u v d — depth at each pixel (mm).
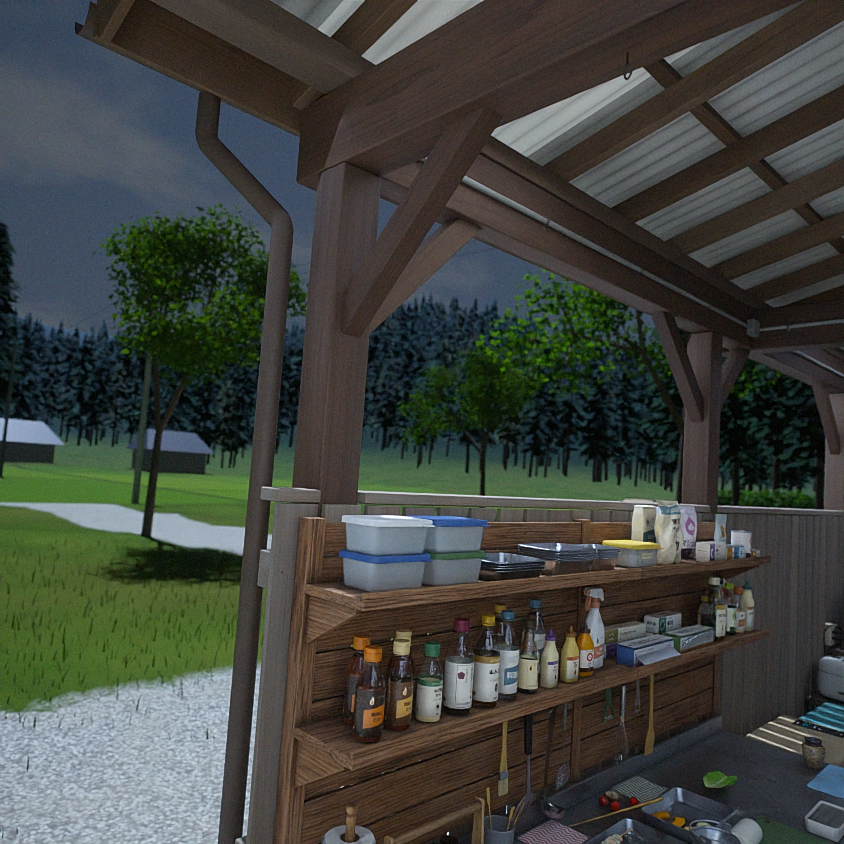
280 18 1524
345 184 1646
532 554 1886
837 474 4581
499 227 2060
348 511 1616
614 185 2630
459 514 1885
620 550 2093
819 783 2412
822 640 4113
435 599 1457
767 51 1838
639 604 2481
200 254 15844
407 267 1827
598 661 2060
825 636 4118
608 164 2494
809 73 2116
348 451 1643
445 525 1539
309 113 1788
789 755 2665
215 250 15800
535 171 2182
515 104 1355
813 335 3263
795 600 3786
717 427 3135
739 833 1866
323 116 1738
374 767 1602
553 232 2256
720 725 2898
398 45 1857
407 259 1561
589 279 2475
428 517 1661
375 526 1404
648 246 2698
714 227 2833
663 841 1905
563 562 1850
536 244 2190
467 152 1426
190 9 1455
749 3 1035
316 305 1670
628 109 2204
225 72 1712
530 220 2169
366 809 1584
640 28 1107
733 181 2692
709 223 2850
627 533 2427
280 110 1823
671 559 2294
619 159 2468
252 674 1605
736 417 46789
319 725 1456
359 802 1569
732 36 1949
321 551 1496
